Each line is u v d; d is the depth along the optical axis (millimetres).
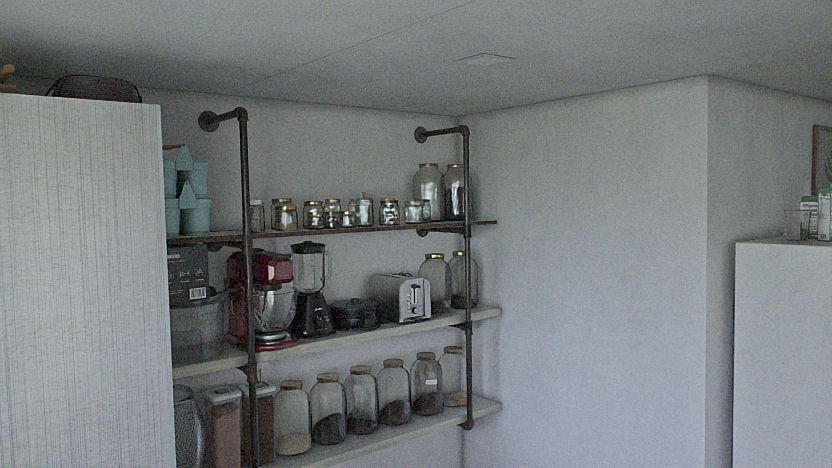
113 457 1599
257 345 2186
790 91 2566
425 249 3063
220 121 2259
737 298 2240
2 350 1438
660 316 2346
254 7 1313
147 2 1267
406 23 1456
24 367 1467
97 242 1557
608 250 2510
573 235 2642
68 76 1584
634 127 2390
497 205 2982
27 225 1461
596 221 2547
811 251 2044
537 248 2801
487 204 3034
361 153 2803
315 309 2433
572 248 2649
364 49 1702
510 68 1994
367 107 2790
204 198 2104
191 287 2049
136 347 1625
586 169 2572
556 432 2771
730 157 2287
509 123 2894
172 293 2009
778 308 2133
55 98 1488
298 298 2444
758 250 2174
